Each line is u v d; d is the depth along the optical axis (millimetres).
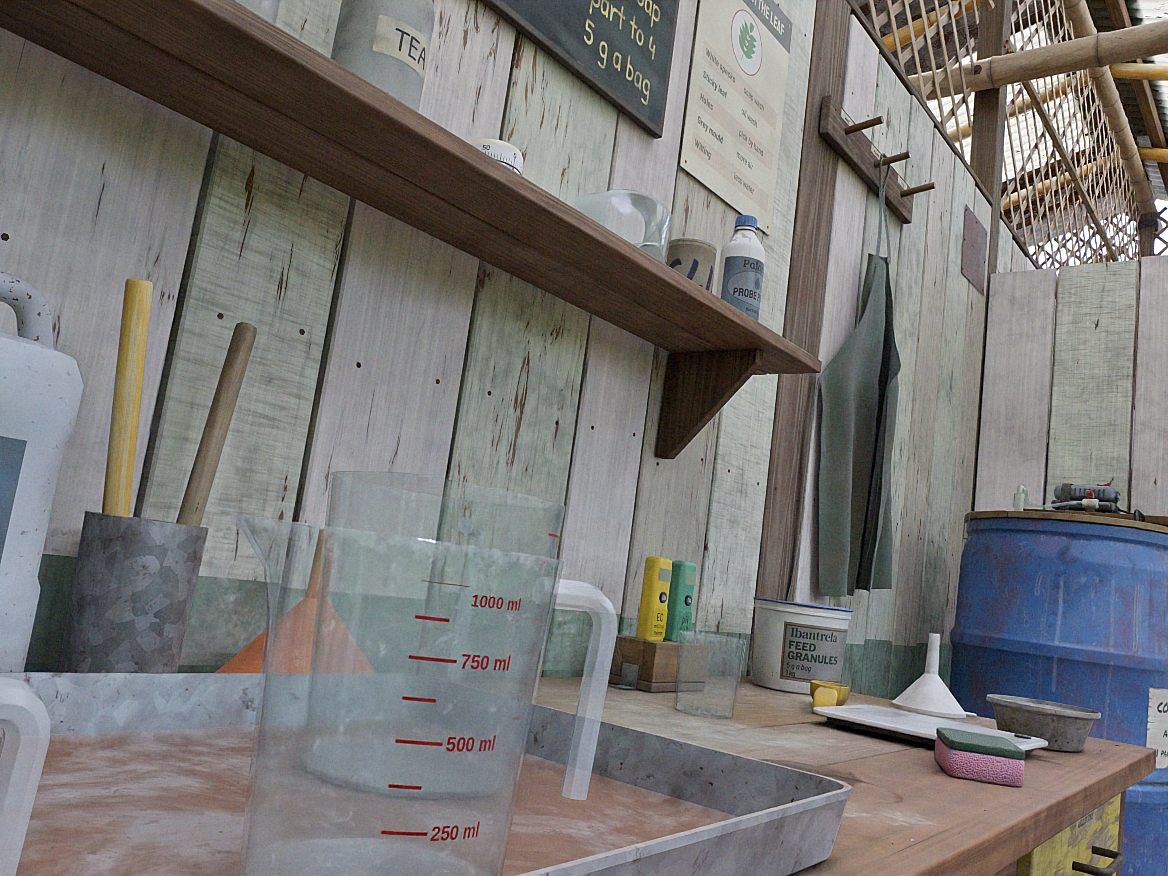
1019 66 2696
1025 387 2614
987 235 2731
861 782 737
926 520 2336
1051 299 2617
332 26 932
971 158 2841
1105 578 1847
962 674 2016
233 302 852
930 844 561
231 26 649
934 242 2360
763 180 1632
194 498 740
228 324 848
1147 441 2398
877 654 2091
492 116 1112
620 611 1325
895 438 2159
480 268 1108
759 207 1622
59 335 733
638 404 1354
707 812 549
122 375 674
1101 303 2533
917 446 2277
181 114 802
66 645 670
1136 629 1830
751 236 1388
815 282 1814
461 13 1070
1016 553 1942
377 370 983
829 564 1801
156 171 793
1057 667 1843
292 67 696
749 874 413
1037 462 2555
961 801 710
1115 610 1835
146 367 789
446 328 1059
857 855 515
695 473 1478
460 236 1019
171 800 434
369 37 811
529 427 1171
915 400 2262
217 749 546
